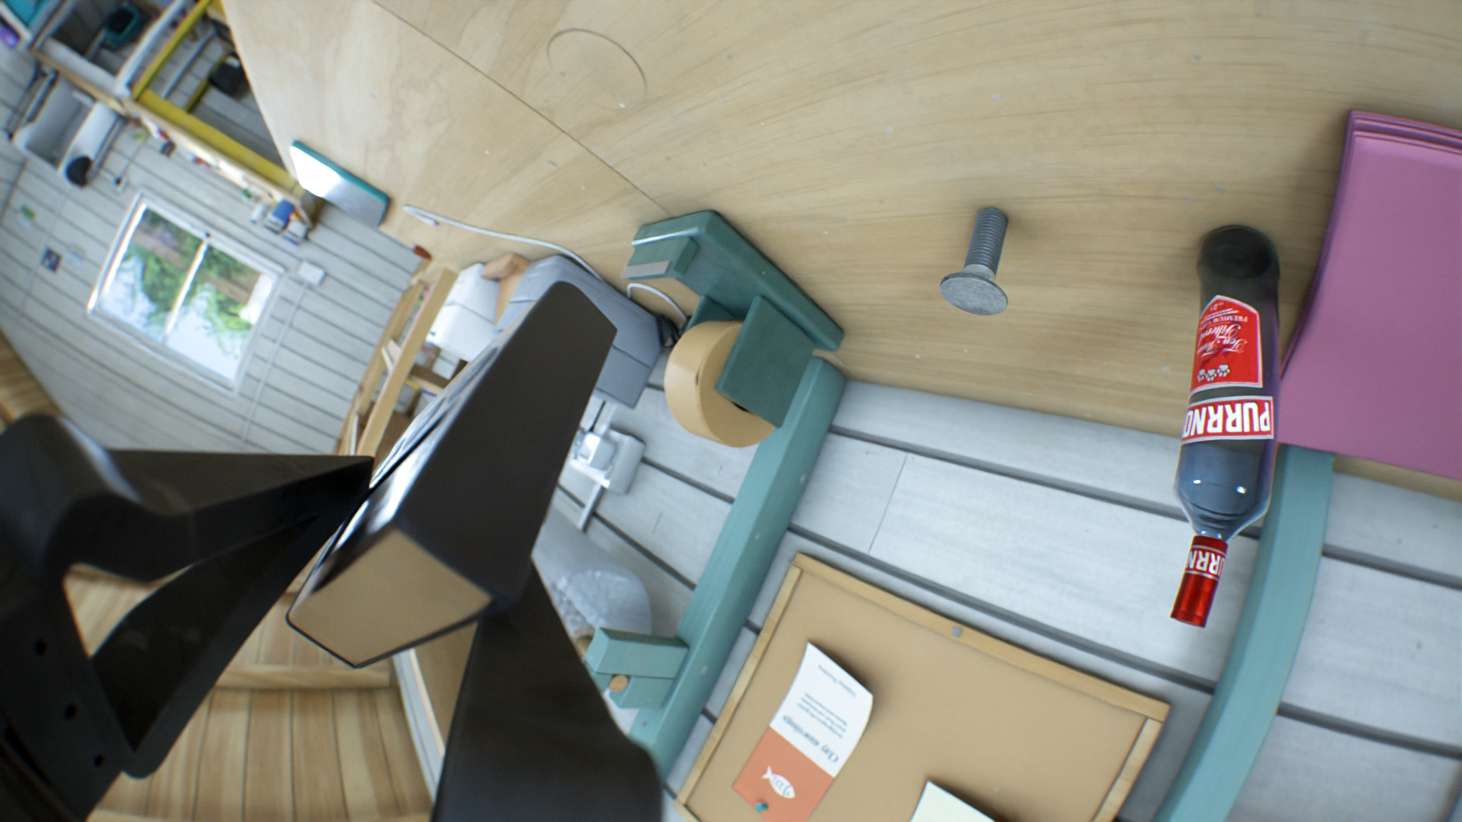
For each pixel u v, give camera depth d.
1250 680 0.165
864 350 0.462
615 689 0.438
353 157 0.480
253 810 0.561
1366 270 0.077
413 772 0.922
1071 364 0.300
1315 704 0.142
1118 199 0.158
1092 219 0.177
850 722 0.389
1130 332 0.231
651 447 0.787
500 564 0.059
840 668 0.405
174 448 1.746
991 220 0.206
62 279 1.089
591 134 0.292
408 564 0.055
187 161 1.528
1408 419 0.094
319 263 2.209
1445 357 0.058
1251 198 0.110
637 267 0.367
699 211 0.342
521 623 0.065
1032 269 0.234
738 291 0.398
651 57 0.205
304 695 1.002
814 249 0.327
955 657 0.359
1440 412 0.072
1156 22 0.084
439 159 0.410
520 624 0.064
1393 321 0.077
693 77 0.210
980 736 0.313
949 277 0.202
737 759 0.446
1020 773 0.277
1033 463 0.392
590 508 0.822
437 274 1.451
